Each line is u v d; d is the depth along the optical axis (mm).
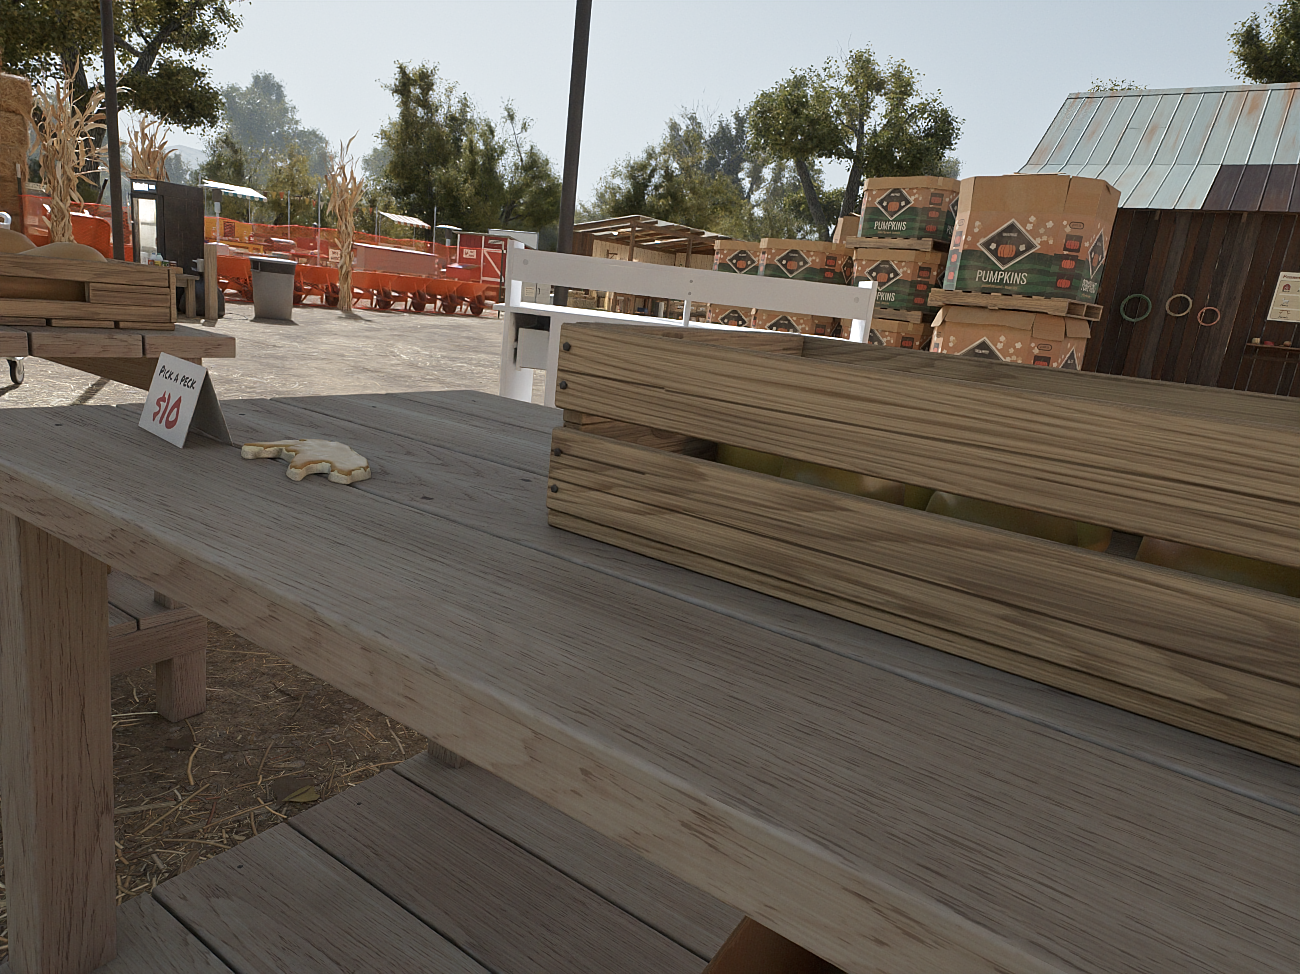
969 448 377
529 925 842
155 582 450
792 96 48541
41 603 642
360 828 956
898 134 47624
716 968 542
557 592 420
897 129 47767
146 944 775
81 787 698
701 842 268
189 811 1287
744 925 574
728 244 12589
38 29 31722
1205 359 11571
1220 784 312
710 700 326
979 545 380
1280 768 327
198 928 798
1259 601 325
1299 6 35224
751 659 368
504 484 625
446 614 378
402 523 503
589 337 489
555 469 517
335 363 6736
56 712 669
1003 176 7350
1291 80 36506
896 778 286
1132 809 285
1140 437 340
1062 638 366
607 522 499
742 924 573
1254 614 327
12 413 672
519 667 335
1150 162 13277
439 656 337
